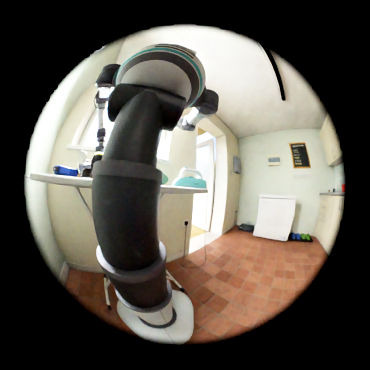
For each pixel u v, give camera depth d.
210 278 0.543
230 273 0.564
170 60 0.052
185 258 0.883
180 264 0.768
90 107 0.287
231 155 1.720
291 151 0.943
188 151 0.967
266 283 0.243
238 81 0.537
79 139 0.348
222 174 1.627
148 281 0.073
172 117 0.133
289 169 1.041
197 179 0.645
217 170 1.722
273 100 0.532
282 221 0.851
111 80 0.074
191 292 0.387
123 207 0.076
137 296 0.055
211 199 1.715
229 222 1.707
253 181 1.773
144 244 0.089
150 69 0.063
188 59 0.055
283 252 0.516
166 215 0.806
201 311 0.182
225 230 1.580
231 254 0.895
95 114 0.403
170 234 0.828
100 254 0.071
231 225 1.770
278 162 1.218
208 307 0.213
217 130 1.488
